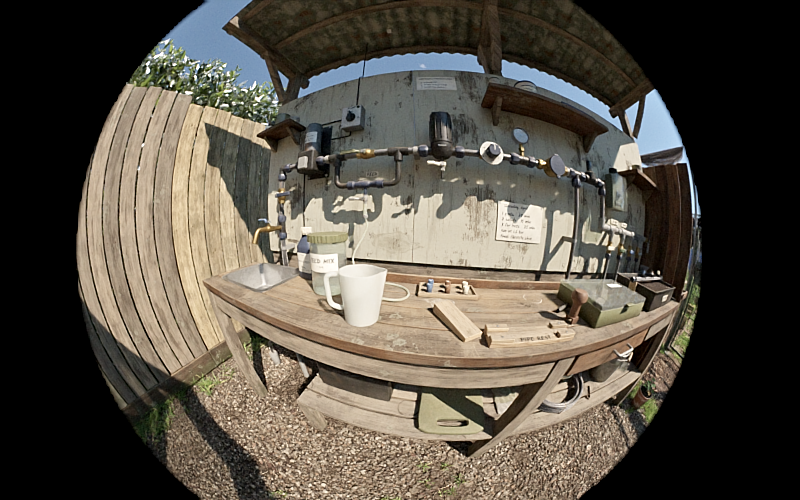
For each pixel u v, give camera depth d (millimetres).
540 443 279
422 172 625
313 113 666
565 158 444
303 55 549
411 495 211
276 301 420
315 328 330
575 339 214
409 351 279
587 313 252
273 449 337
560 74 333
